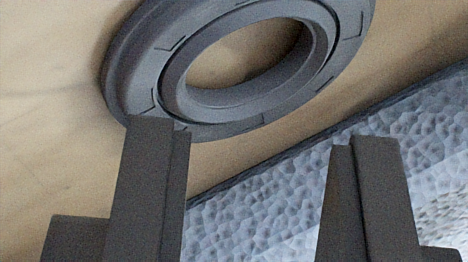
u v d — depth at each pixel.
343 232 0.126
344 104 0.228
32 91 0.188
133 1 0.180
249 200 0.226
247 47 0.201
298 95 0.208
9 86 0.185
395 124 0.225
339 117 0.231
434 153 0.221
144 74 0.186
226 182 0.232
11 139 0.196
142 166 0.131
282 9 0.185
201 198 0.231
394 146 0.140
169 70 0.187
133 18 0.180
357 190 0.133
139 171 0.130
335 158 0.139
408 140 0.223
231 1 0.180
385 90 0.230
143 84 0.188
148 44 0.181
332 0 0.190
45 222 0.220
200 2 0.178
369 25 0.204
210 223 0.226
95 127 0.202
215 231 0.225
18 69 0.182
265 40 0.201
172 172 0.133
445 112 0.224
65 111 0.195
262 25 0.197
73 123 0.199
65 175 0.210
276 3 0.184
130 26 0.181
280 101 0.205
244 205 0.226
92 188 0.217
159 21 0.180
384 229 0.125
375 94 0.229
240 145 0.225
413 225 0.126
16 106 0.189
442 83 0.226
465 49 0.229
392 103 0.228
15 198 0.210
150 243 0.119
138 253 0.117
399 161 0.137
